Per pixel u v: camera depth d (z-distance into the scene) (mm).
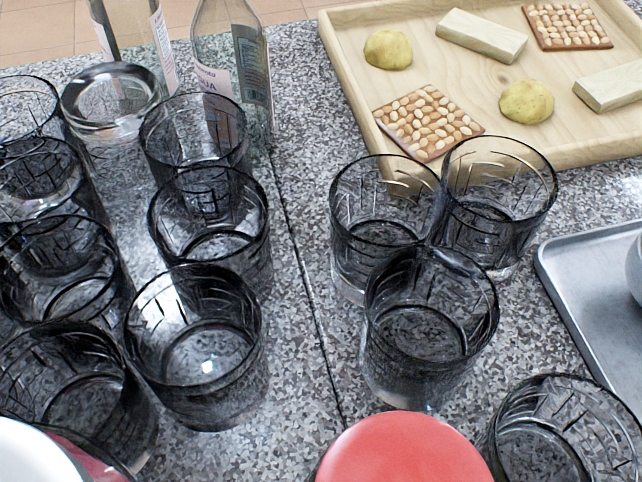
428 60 596
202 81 456
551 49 604
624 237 469
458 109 543
